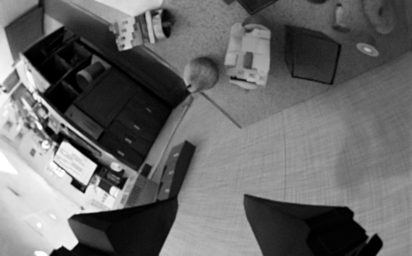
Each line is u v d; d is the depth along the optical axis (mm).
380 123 105
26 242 426
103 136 1125
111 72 1311
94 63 1236
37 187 2898
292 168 235
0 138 1997
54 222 1956
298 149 244
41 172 4823
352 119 163
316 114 243
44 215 1797
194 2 188
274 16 170
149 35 204
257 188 274
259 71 170
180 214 418
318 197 165
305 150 230
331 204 140
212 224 303
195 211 376
